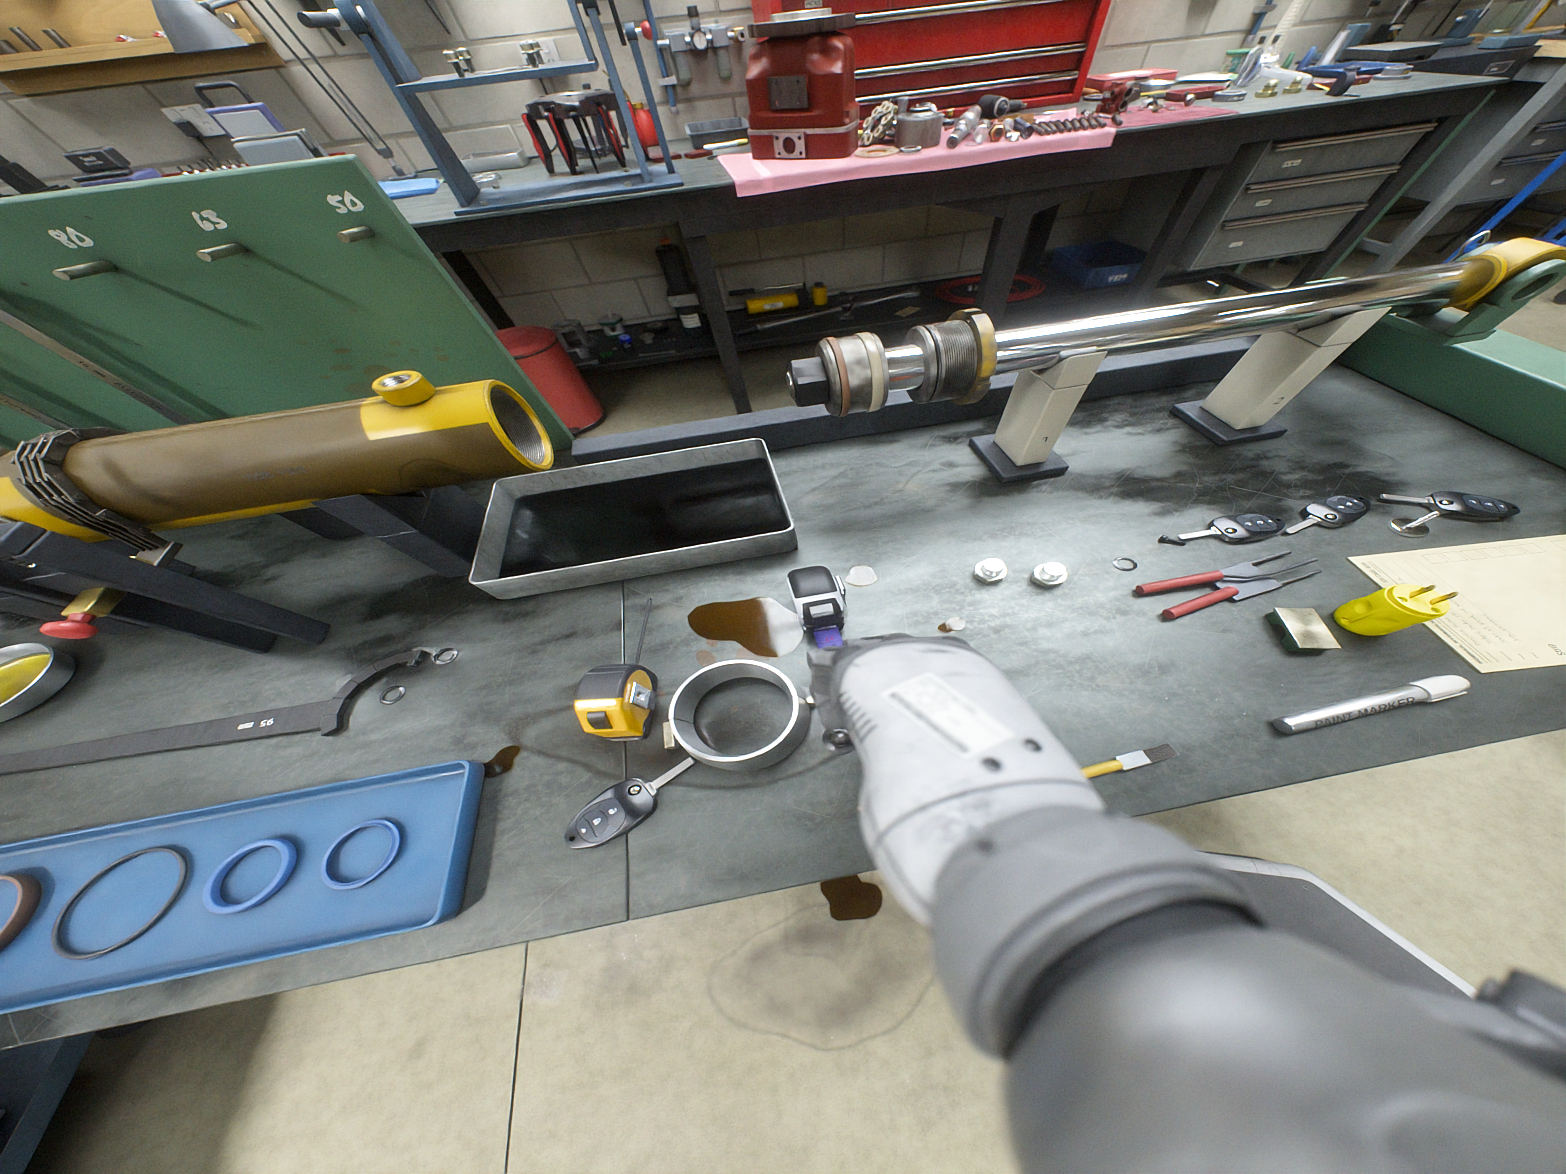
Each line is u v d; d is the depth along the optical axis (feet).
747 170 4.273
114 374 1.458
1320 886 2.296
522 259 6.624
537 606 1.552
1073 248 7.452
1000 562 1.442
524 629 1.496
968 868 0.316
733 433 1.869
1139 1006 0.200
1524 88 5.903
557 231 4.225
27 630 1.650
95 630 1.085
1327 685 1.199
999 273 5.340
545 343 5.645
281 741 1.312
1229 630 1.316
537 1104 2.567
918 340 1.291
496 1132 2.512
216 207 1.200
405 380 1.163
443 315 1.524
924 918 0.351
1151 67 5.961
